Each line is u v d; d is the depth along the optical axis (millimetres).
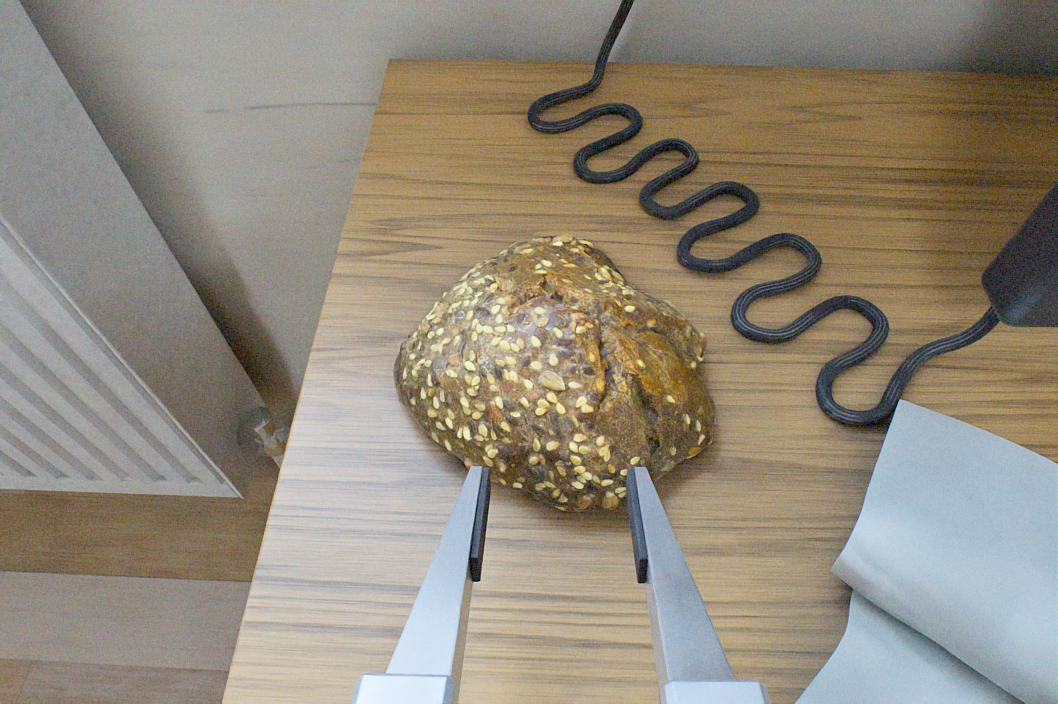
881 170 338
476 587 218
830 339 276
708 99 372
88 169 418
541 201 324
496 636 210
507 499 236
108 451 586
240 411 650
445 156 343
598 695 200
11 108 353
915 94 376
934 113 366
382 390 262
